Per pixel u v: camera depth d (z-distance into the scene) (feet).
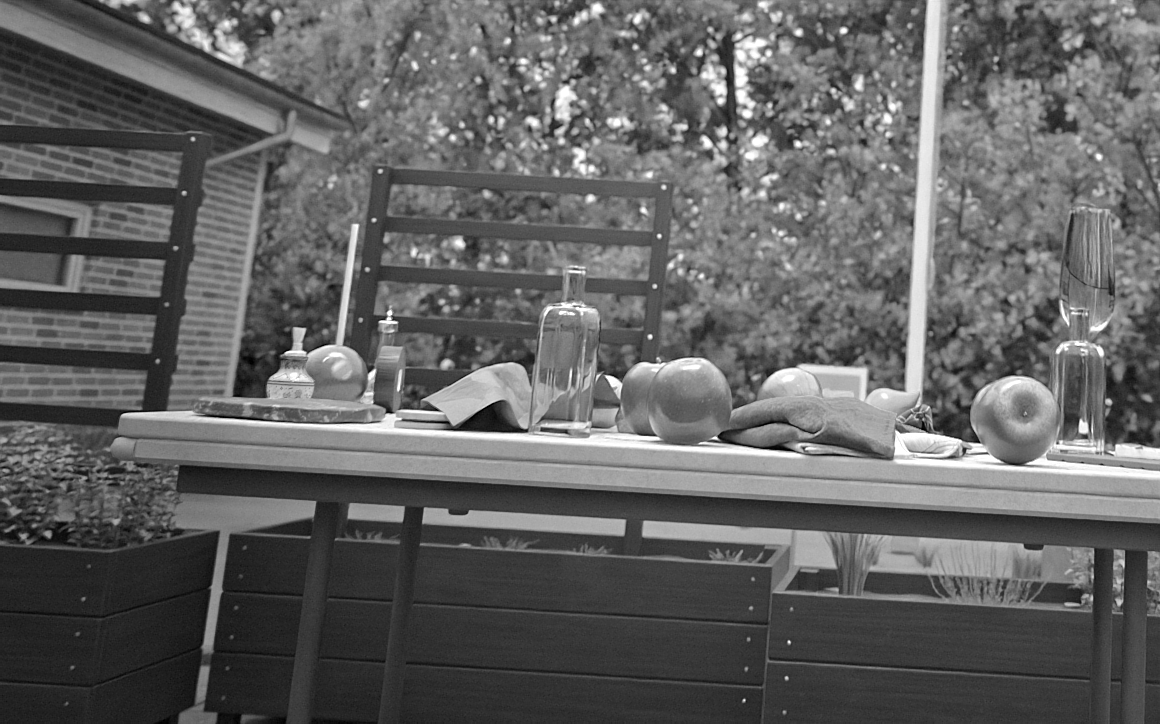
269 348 48.225
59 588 9.242
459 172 12.505
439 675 10.354
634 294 12.280
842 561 9.956
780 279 51.459
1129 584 5.128
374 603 10.458
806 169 56.594
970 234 50.661
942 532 4.817
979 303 48.316
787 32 62.686
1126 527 4.815
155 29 28.052
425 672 10.359
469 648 10.390
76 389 28.917
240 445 4.771
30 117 27.010
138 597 9.634
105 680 9.314
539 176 12.492
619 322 46.042
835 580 10.554
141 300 10.998
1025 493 4.717
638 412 5.276
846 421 4.804
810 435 4.776
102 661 9.245
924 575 10.556
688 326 48.453
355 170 53.121
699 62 76.633
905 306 48.378
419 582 10.488
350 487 4.862
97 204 29.425
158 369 10.766
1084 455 5.404
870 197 49.792
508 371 5.387
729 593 10.455
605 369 46.460
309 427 4.775
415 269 12.338
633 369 5.366
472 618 10.431
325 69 49.633
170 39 28.646
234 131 34.854
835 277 49.482
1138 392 49.629
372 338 46.951
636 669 10.352
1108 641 5.976
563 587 10.472
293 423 4.831
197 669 10.480
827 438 4.748
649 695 10.315
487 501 4.849
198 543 10.399
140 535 9.961
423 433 4.770
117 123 29.863
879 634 9.148
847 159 55.469
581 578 10.484
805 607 9.185
